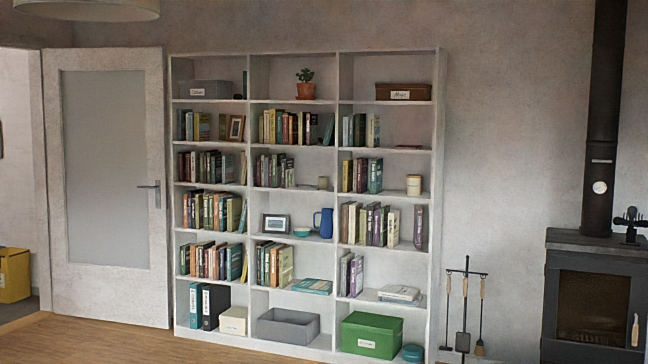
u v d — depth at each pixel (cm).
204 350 398.5
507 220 360.3
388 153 379.9
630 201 334.6
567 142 343.1
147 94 415.1
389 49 343.6
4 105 499.7
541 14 340.6
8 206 511.0
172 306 459.1
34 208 500.2
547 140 347.0
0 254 504.1
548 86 343.5
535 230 355.0
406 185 359.6
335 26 386.3
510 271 363.0
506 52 349.8
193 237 435.9
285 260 391.4
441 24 361.6
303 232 383.9
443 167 368.8
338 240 373.0
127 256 437.7
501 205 360.6
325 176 397.5
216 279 407.0
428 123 368.4
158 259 428.0
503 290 365.8
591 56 333.6
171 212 449.7
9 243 515.4
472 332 375.8
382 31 375.4
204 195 404.0
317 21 390.4
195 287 410.4
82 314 454.1
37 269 506.8
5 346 401.6
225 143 390.7
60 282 457.0
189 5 424.1
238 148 419.3
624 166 333.7
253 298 400.9
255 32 407.6
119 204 434.6
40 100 447.5
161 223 423.7
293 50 365.5
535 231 355.1
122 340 413.8
